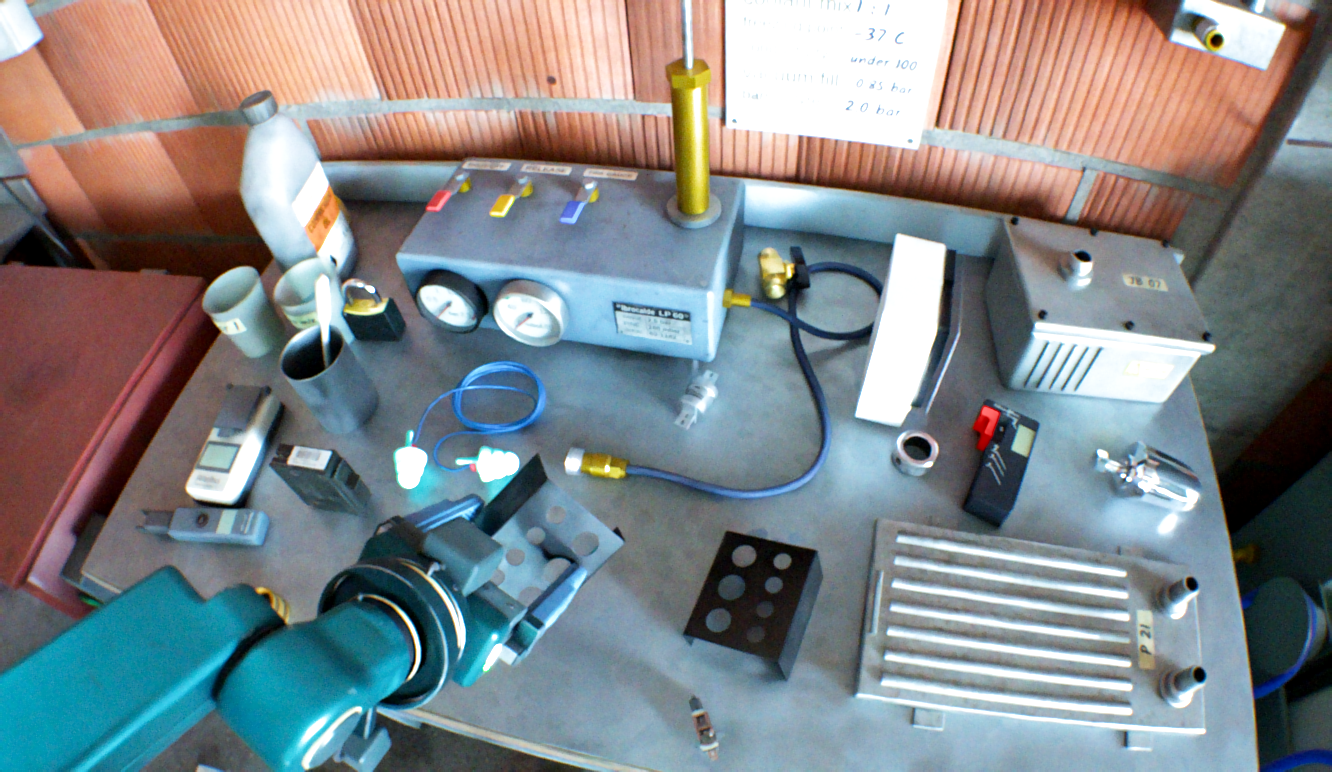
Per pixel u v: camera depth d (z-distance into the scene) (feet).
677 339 2.057
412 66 2.363
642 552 1.799
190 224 3.395
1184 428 1.904
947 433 1.960
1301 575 2.148
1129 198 2.131
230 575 1.792
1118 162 2.053
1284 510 2.337
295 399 2.179
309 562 1.815
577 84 2.323
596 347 2.231
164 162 3.003
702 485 1.874
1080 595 1.588
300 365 2.014
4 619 4.553
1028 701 1.438
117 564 1.814
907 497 1.845
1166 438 1.888
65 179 3.244
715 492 1.870
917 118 2.123
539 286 1.990
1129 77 1.780
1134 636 1.502
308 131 2.706
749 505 1.864
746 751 1.478
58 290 2.612
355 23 2.244
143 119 2.764
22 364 2.323
